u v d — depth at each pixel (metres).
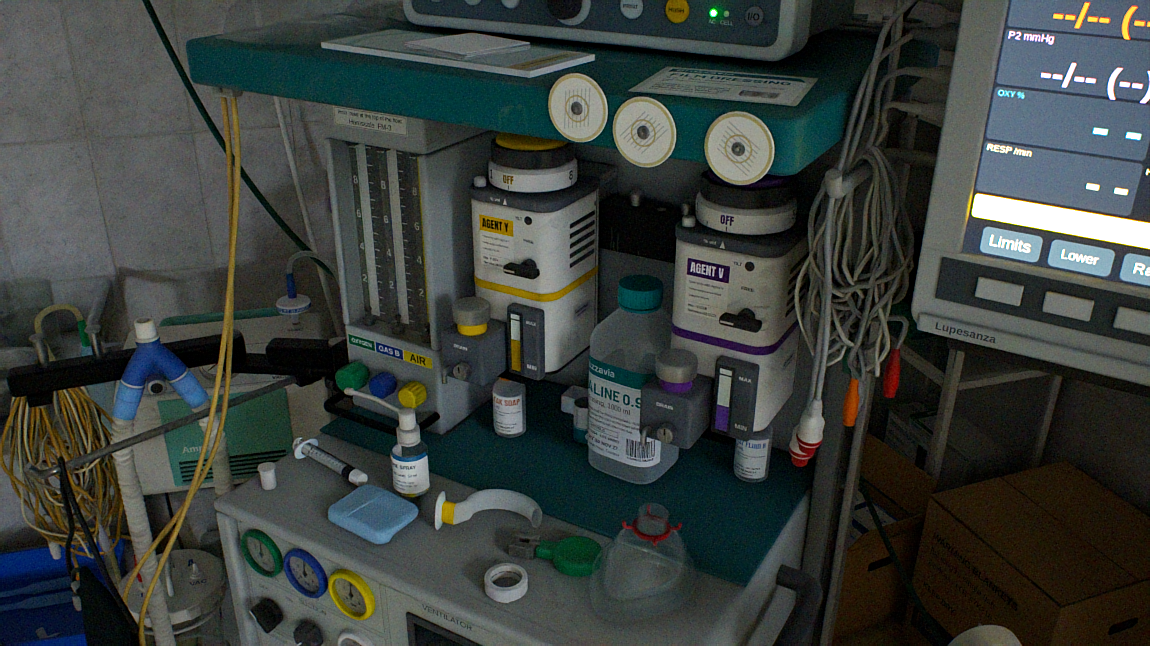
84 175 1.985
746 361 0.906
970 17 0.617
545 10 0.855
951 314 0.695
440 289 1.065
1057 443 2.392
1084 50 0.593
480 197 0.995
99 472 1.273
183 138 2.014
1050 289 0.650
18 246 2.004
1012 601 1.978
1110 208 0.617
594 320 1.100
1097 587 1.897
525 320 1.011
